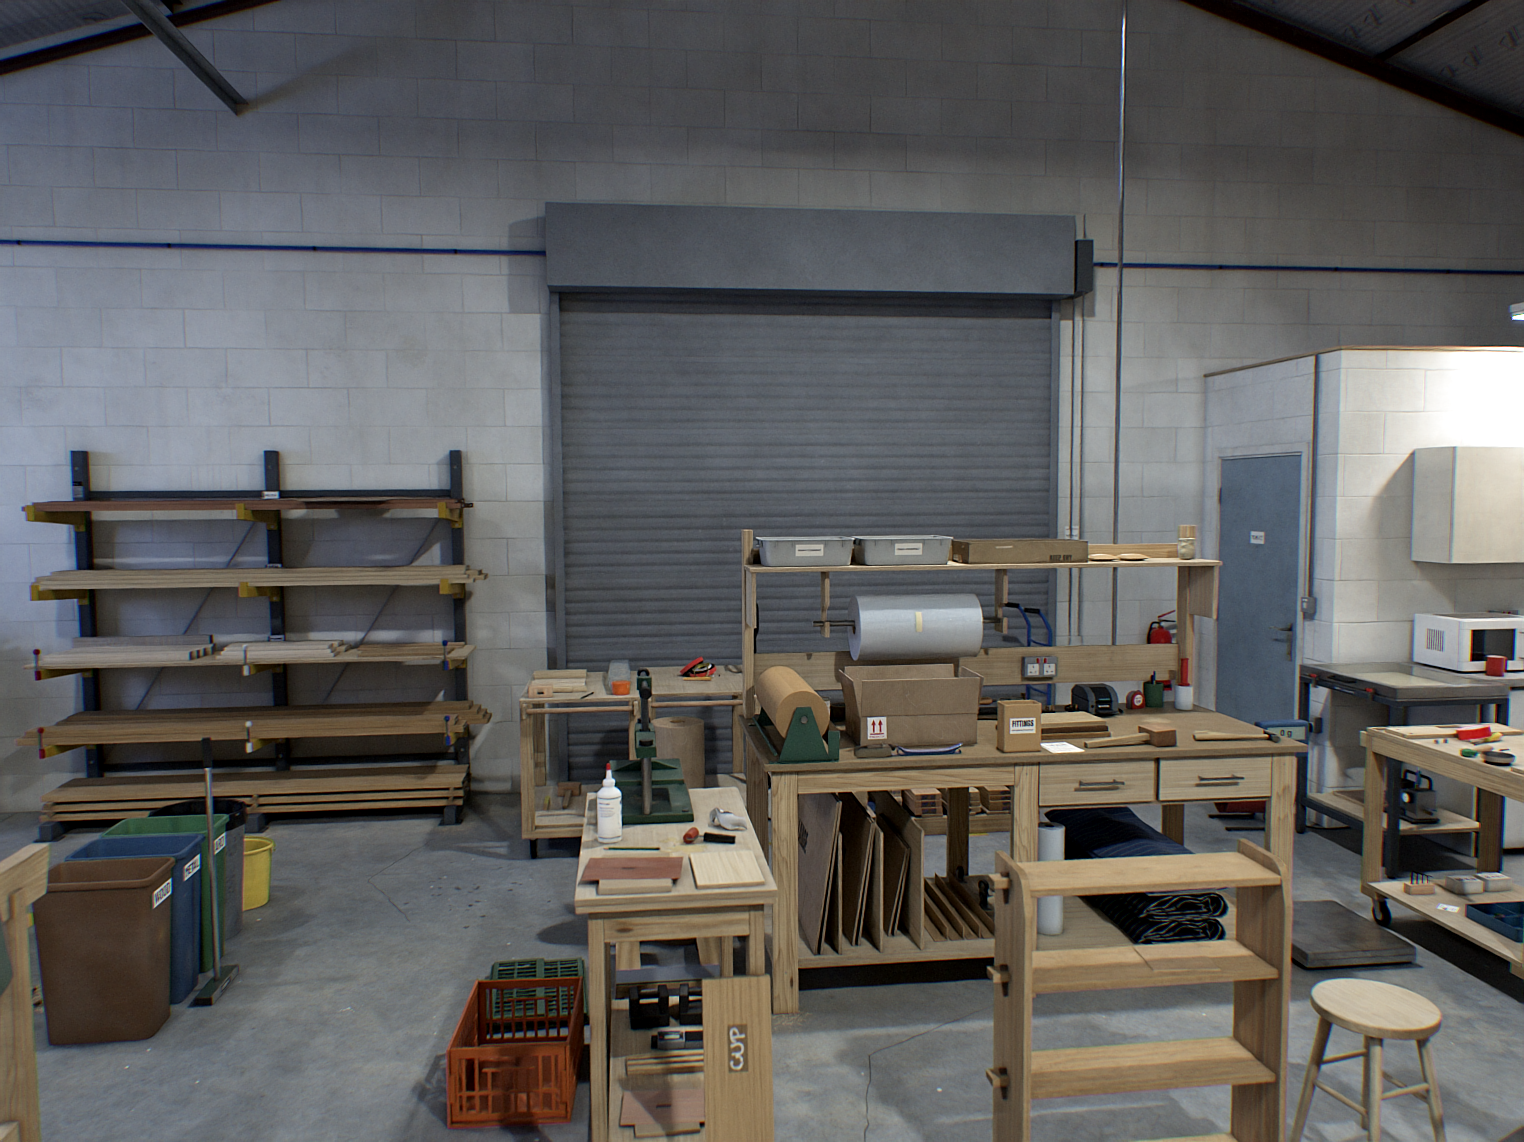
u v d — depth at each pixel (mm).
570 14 6657
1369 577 6043
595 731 6909
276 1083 3513
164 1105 3390
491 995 3708
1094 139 7109
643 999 3770
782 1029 3847
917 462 7075
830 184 6921
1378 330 7442
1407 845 5803
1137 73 7113
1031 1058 2930
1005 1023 2858
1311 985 4164
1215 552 7196
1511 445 6092
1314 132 7288
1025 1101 2741
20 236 6370
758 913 2840
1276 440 6527
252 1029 3872
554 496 6763
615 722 6922
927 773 3966
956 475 7113
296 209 6544
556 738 6954
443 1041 3778
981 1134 3209
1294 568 6375
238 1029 3872
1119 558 4655
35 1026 3904
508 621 6866
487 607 6844
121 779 6429
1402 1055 3644
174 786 6265
